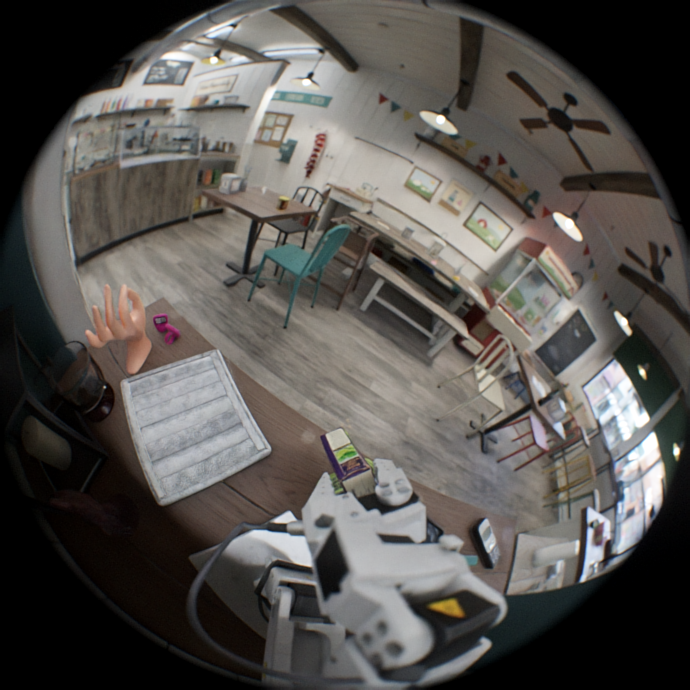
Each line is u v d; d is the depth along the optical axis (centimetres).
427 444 142.6
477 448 159.1
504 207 199.1
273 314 164.6
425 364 206.8
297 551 18.0
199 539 14.6
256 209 110.7
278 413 31.9
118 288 106.8
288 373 136.3
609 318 170.4
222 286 159.9
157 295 123.7
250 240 152.5
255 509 21.0
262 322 154.5
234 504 20.2
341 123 212.4
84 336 21.3
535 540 26.5
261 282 178.2
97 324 13.9
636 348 113.2
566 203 143.3
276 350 143.9
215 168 190.6
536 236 195.7
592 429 160.7
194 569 11.1
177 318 33.7
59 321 14.0
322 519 9.1
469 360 257.7
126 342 23.0
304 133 236.5
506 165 163.7
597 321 188.7
